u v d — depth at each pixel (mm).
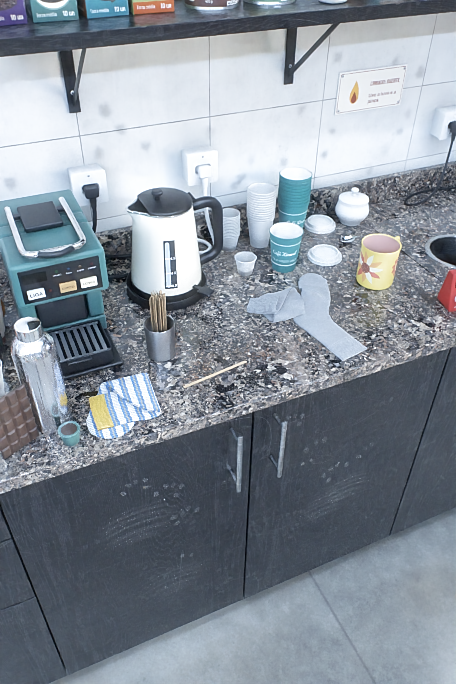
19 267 967
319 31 1345
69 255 993
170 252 1219
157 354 1151
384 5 1111
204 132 1376
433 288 1366
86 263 1010
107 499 1121
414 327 1255
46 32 923
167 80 1270
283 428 1145
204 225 1503
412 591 1751
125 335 1227
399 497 1642
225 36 1265
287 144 1487
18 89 1162
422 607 1714
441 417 1468
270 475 1305
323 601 1725
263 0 1091
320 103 1456
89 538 1171
